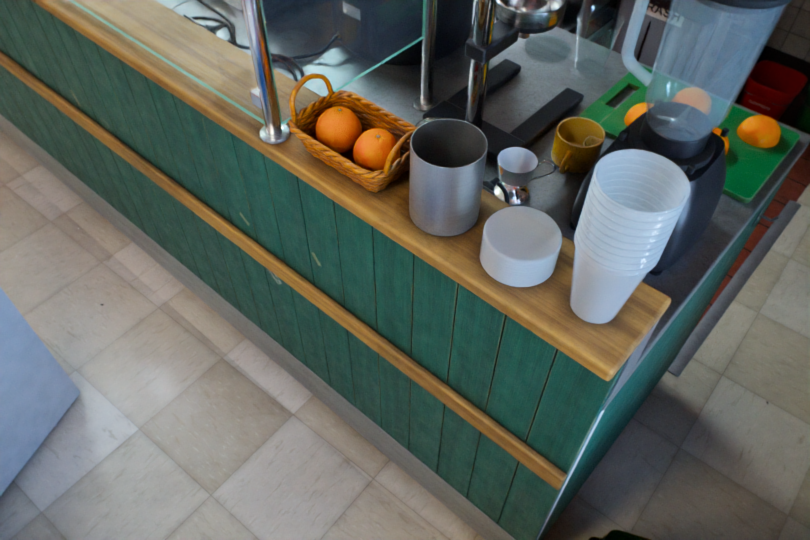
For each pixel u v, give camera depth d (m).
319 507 1.752
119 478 1.793
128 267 2.262
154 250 2.079
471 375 1.151
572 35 1.544
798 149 1.295
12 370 1.657
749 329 2.140
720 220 1.169
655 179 0.986
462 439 1.344
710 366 2.048
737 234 1.152
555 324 0.838
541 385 1.015
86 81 1.577
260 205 1.324
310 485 1.789
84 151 1.951
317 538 1.701
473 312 1.022
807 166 2.650
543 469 1.144
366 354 1.418
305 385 1.851
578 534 1.718
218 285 1.848
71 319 2.122
